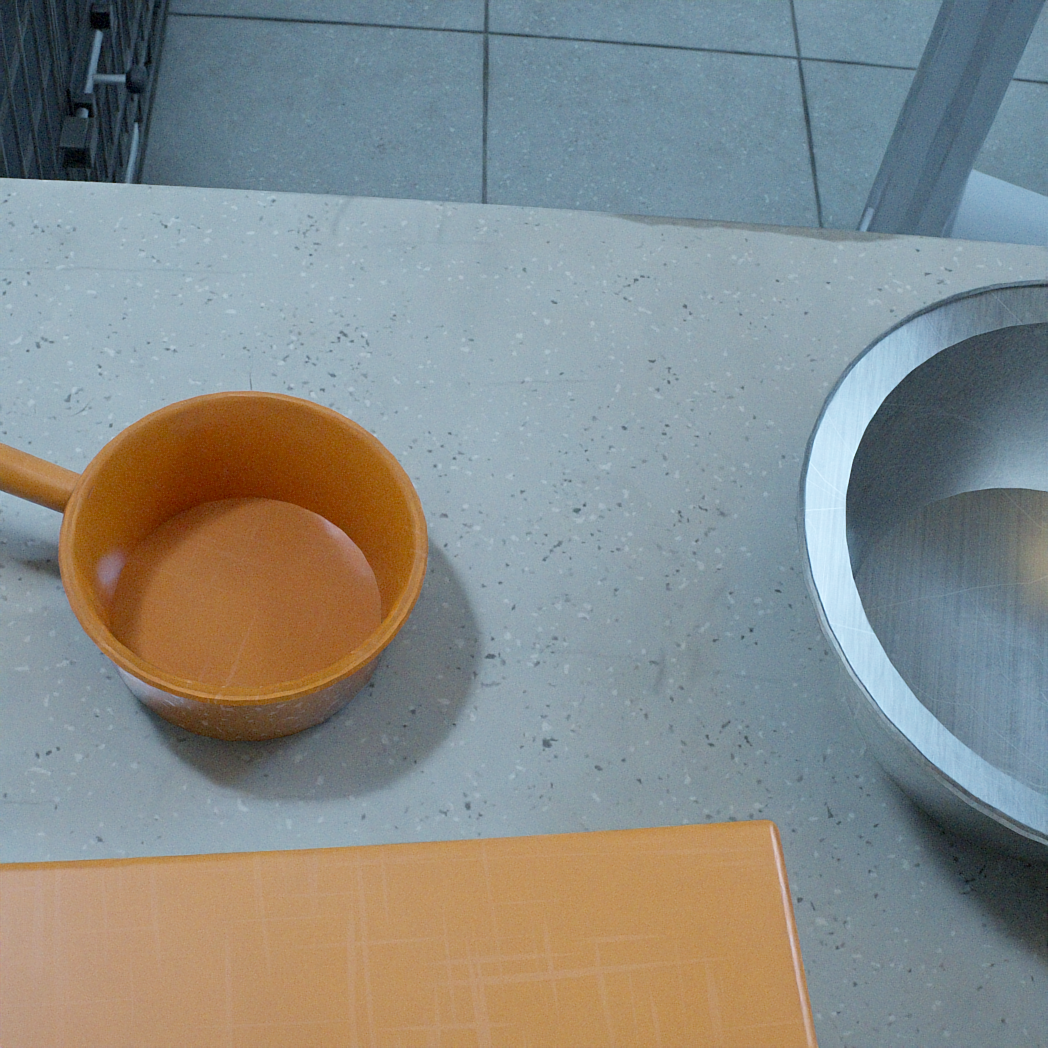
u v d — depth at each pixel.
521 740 0.400
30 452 0.424
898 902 0.390
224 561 0.411
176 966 0.234
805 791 0.401
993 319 0.408
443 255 0.467
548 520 0.430
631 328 0.462
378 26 1.761
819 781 0.403
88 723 0.391
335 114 1.695
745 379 0.457
